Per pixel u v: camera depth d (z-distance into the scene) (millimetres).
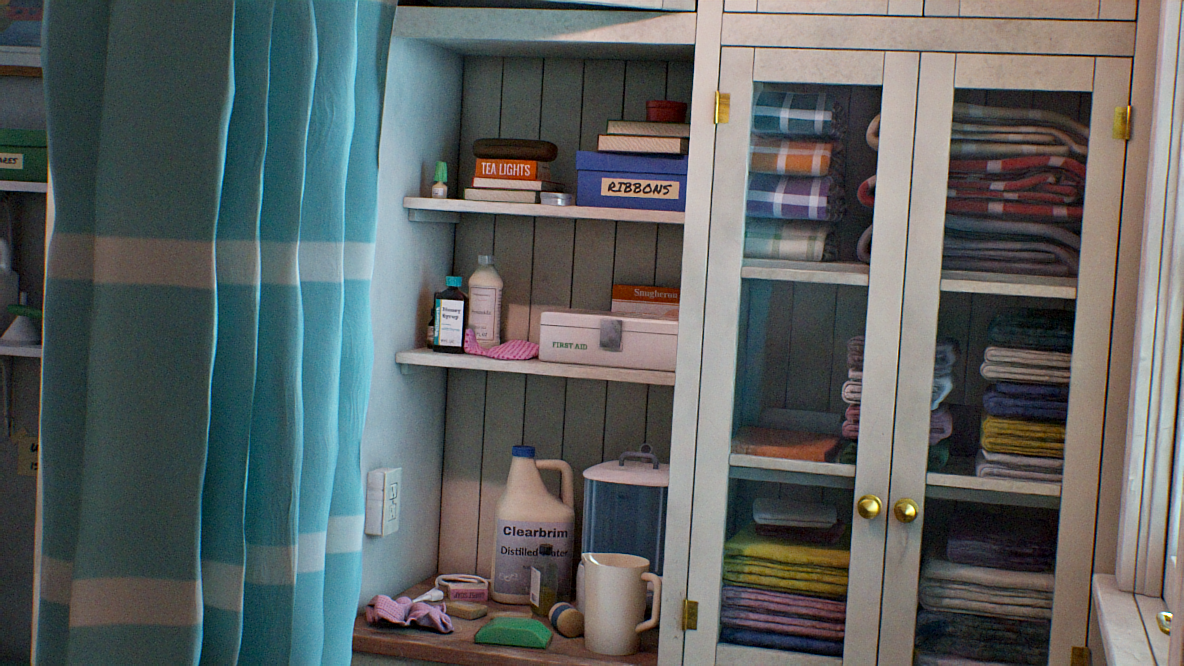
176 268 1201
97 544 1208
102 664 1215
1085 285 2356
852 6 2425
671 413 3031
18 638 3447
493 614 2785
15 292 3312
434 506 3130
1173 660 1457
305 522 1415
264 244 1336
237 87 1244
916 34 2402
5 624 3453
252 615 1376
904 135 2414
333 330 1423
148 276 1202
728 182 2488
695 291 2510
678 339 2521
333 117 1400
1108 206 2342
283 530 1357
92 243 1233
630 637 2638
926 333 2420
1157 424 2149
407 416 2955
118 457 1209
